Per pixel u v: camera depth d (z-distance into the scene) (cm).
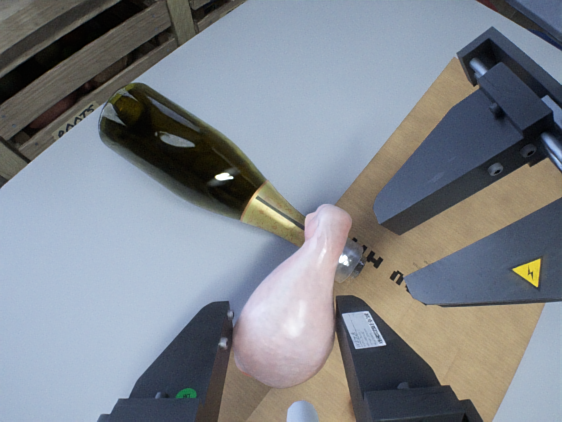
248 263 35.7
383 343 14.6
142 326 32.4
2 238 35.0
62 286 33.4
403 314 34.0
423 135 43.6
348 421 29.7
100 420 11.2
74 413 28.6
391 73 48.4
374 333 15.3
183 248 35.9
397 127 43.9
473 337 33.3
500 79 12.6
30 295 32.7
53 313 32.2
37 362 30.2
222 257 35.8
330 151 42.1
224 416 29.3
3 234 35.2
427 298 12.8
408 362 13.5
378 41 51.2
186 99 44.3
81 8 44.0
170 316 33.0
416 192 14.5
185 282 34.5
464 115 14.0
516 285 10.8
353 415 29.9
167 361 14.2
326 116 44.3
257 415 29.5
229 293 34.3
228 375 30.8
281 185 39.7
